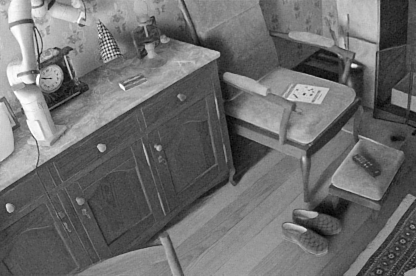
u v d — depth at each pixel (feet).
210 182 8.118
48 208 5.829
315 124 7.474
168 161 7.204
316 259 7.001
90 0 6.856
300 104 7.953
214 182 8.201
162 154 7.028
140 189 6.970
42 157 5.474
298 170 8.765
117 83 6.738
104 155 6.228
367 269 6.638
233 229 7.803
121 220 6.881
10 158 5.570
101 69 7.234
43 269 6.085
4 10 5.904
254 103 8.194
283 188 8.430
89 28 7.032
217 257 7.355
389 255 6.765
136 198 6.954
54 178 5.750
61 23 6.645
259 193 8.425
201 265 7.267
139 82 6.552
